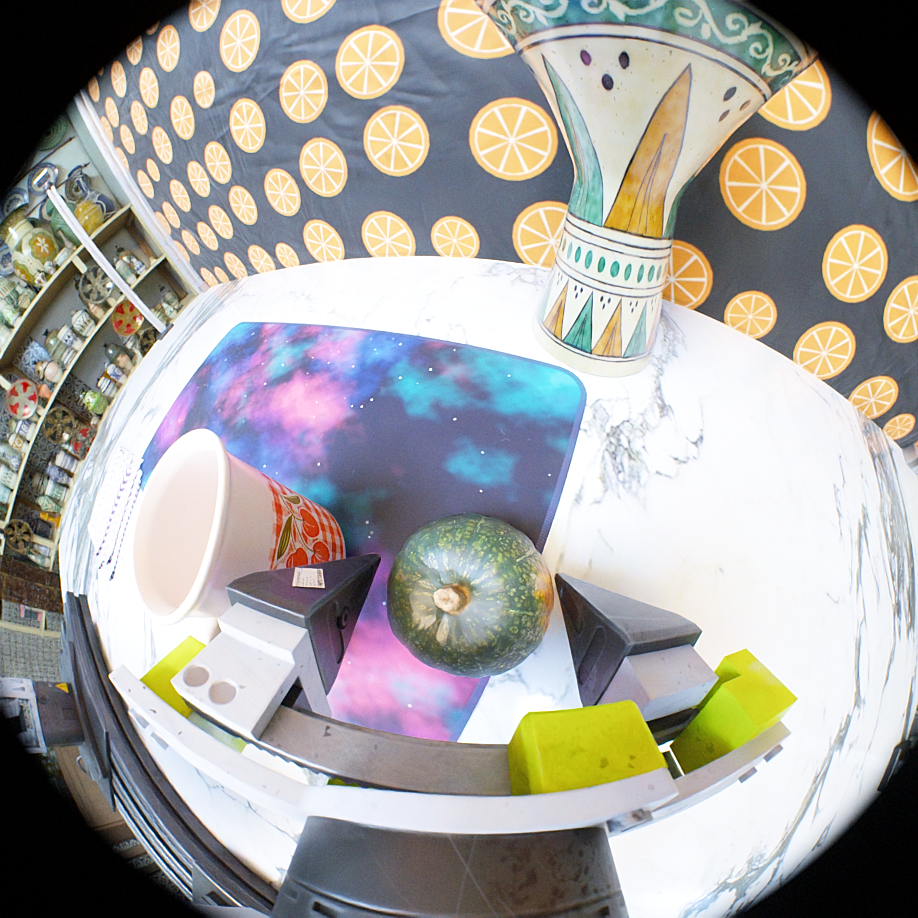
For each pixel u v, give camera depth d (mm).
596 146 71
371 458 175
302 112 128
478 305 238
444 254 294
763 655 85
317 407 202
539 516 147
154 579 61
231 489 70
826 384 157
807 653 71
